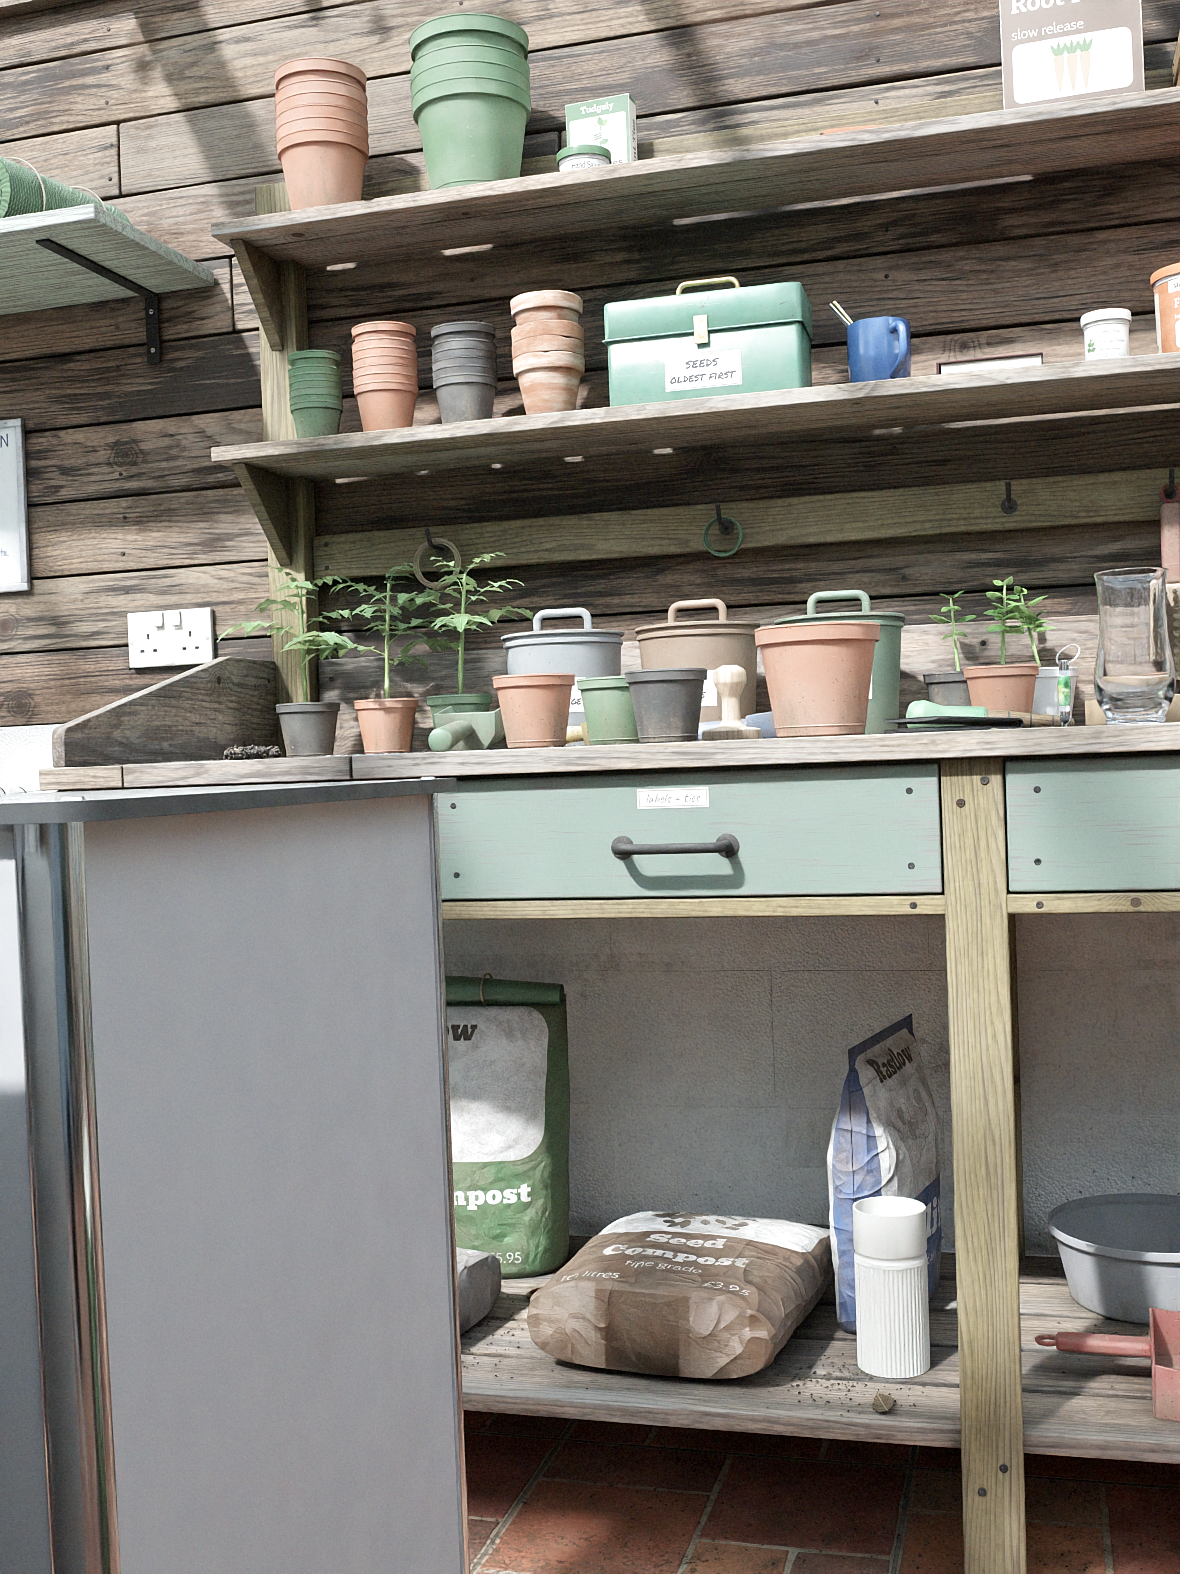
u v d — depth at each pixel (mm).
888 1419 1597
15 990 705
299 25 2366
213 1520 790
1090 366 1863
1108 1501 1809
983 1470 1548
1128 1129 2089
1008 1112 1532
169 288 2413
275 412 2328
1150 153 2007
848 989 2184
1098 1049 2096
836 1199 1832
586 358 2260
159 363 2445
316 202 2180
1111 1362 1717
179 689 2068
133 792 945
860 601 2167
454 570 2253
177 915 779
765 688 2169
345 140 2175
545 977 2303
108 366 2469
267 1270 853
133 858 743
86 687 2498
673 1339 1704
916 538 2142
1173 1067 2071
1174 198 2040
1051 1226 1908
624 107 2149
